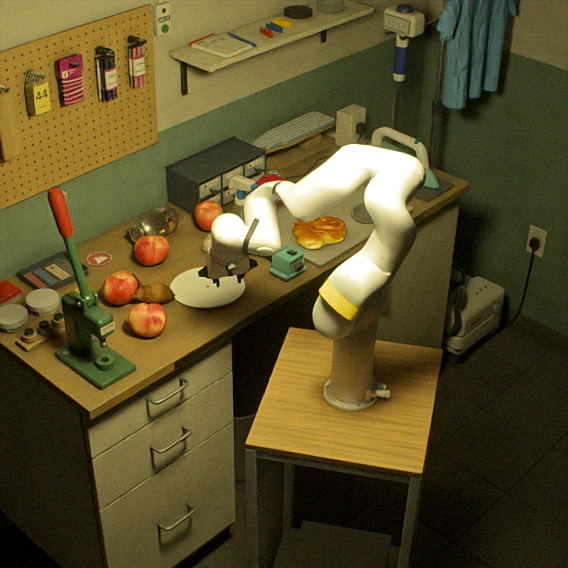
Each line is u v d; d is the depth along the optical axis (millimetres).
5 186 2561
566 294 3782
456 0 3065
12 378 2526
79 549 2704
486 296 3767
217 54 2783
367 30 3462
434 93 3834
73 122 2644
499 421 3558
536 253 3795
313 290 3203
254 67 3112
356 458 2152
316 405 2294
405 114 3857
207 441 2726
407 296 3239
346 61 3446
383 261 2025
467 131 3799
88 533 2604
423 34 3728
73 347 2412
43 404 2452
